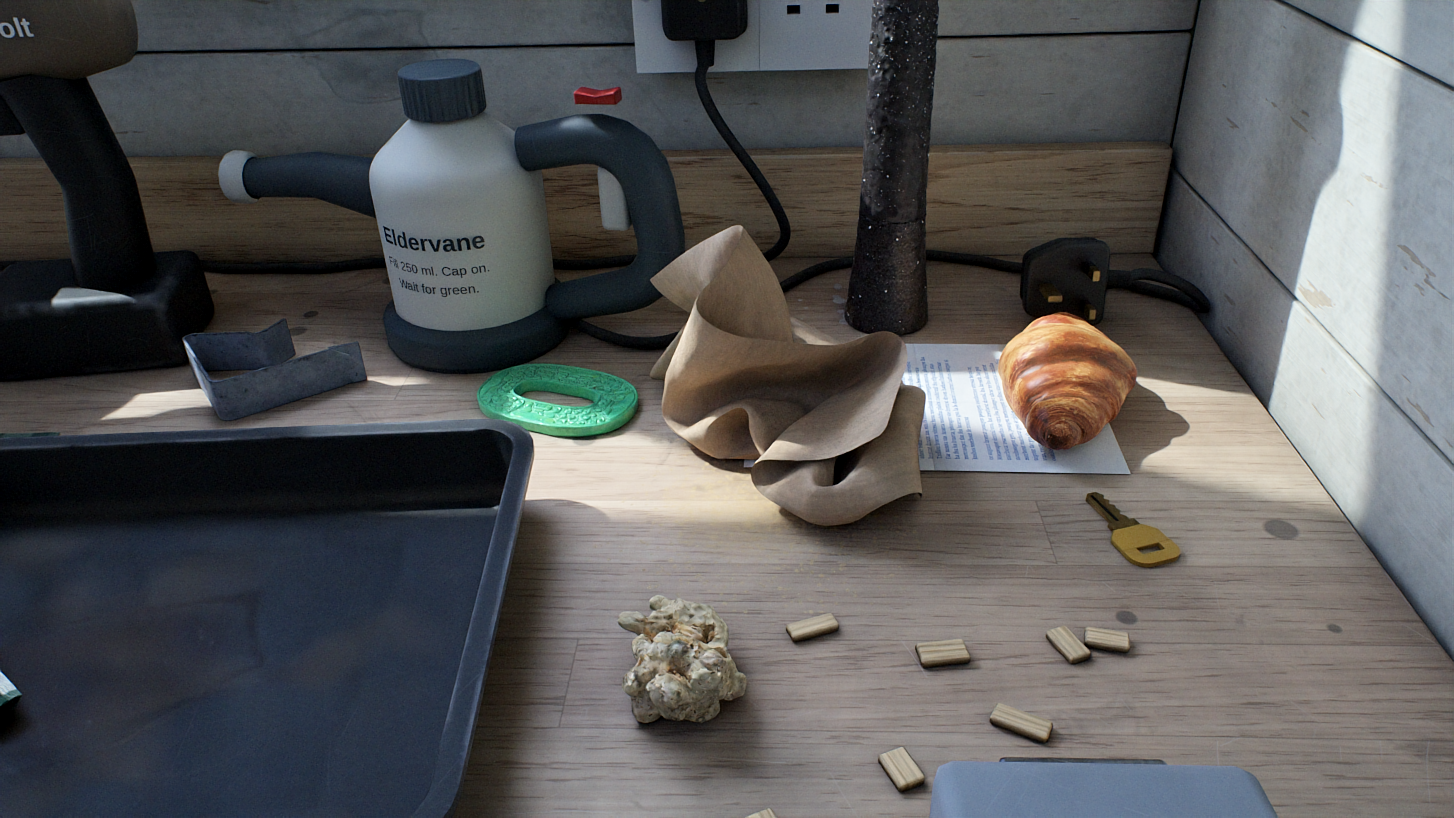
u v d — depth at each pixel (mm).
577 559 462
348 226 726
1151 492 491
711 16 607
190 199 721
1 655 419
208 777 366
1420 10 428
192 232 734
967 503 488
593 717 387
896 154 579
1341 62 487
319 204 719
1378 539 458
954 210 702
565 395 580
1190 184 664
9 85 546
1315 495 485
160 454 489
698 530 477
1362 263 470
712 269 525
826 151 693
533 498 501
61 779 367
